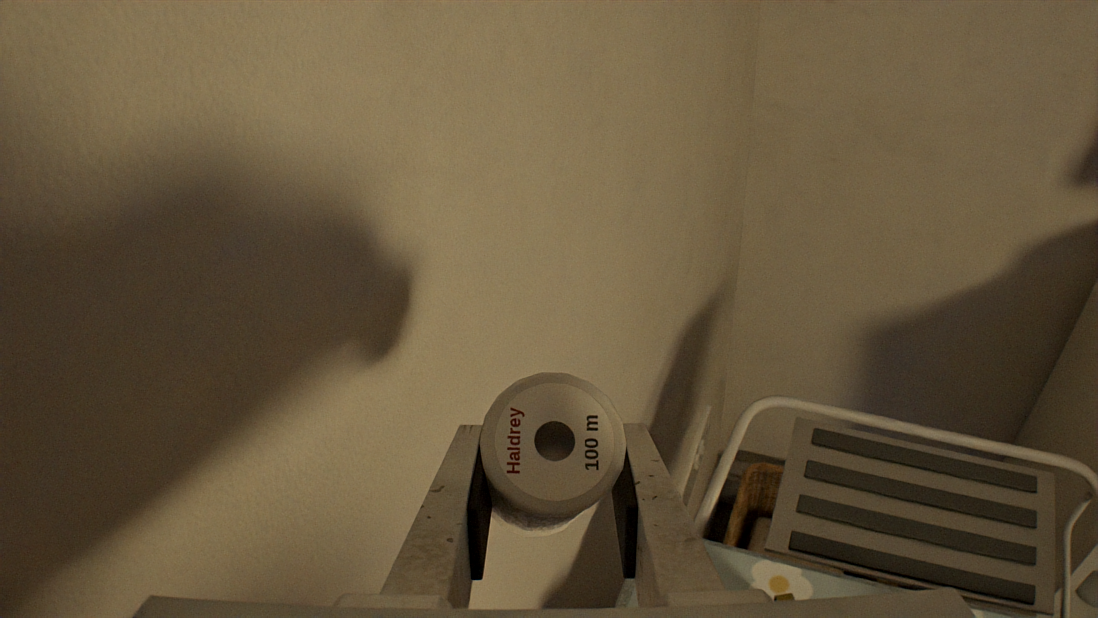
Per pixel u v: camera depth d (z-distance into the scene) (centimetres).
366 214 21.6
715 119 70.5
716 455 140.8
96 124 12.8
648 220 53.3
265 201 17.6
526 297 34.6
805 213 101.2
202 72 14.9
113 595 15.1
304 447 20.9
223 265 16.7
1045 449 95.2
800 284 109.5
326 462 22.1
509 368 34.3
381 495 25.6
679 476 97.1
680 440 90.8
